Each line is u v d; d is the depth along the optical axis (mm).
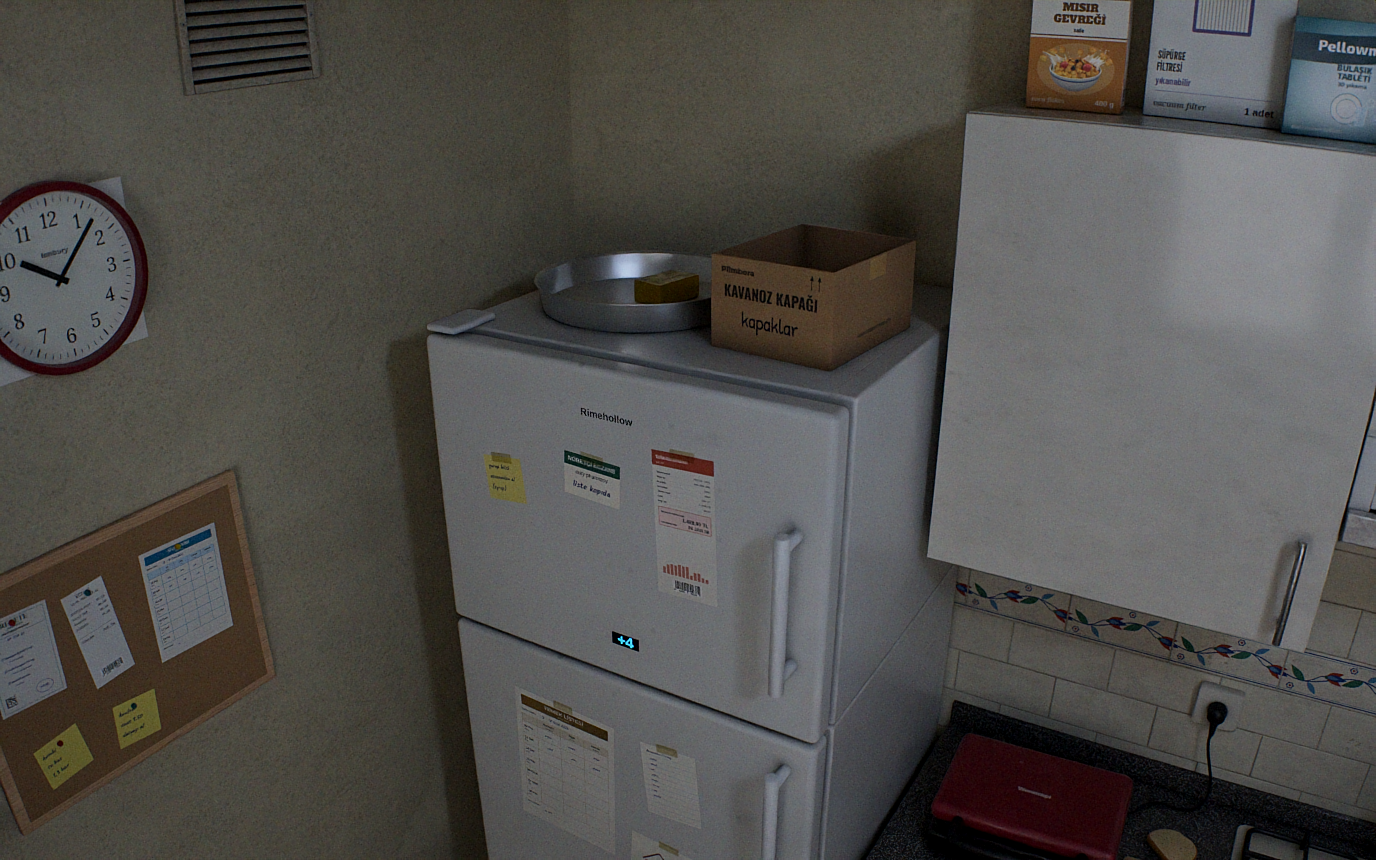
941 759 2102
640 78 2077
